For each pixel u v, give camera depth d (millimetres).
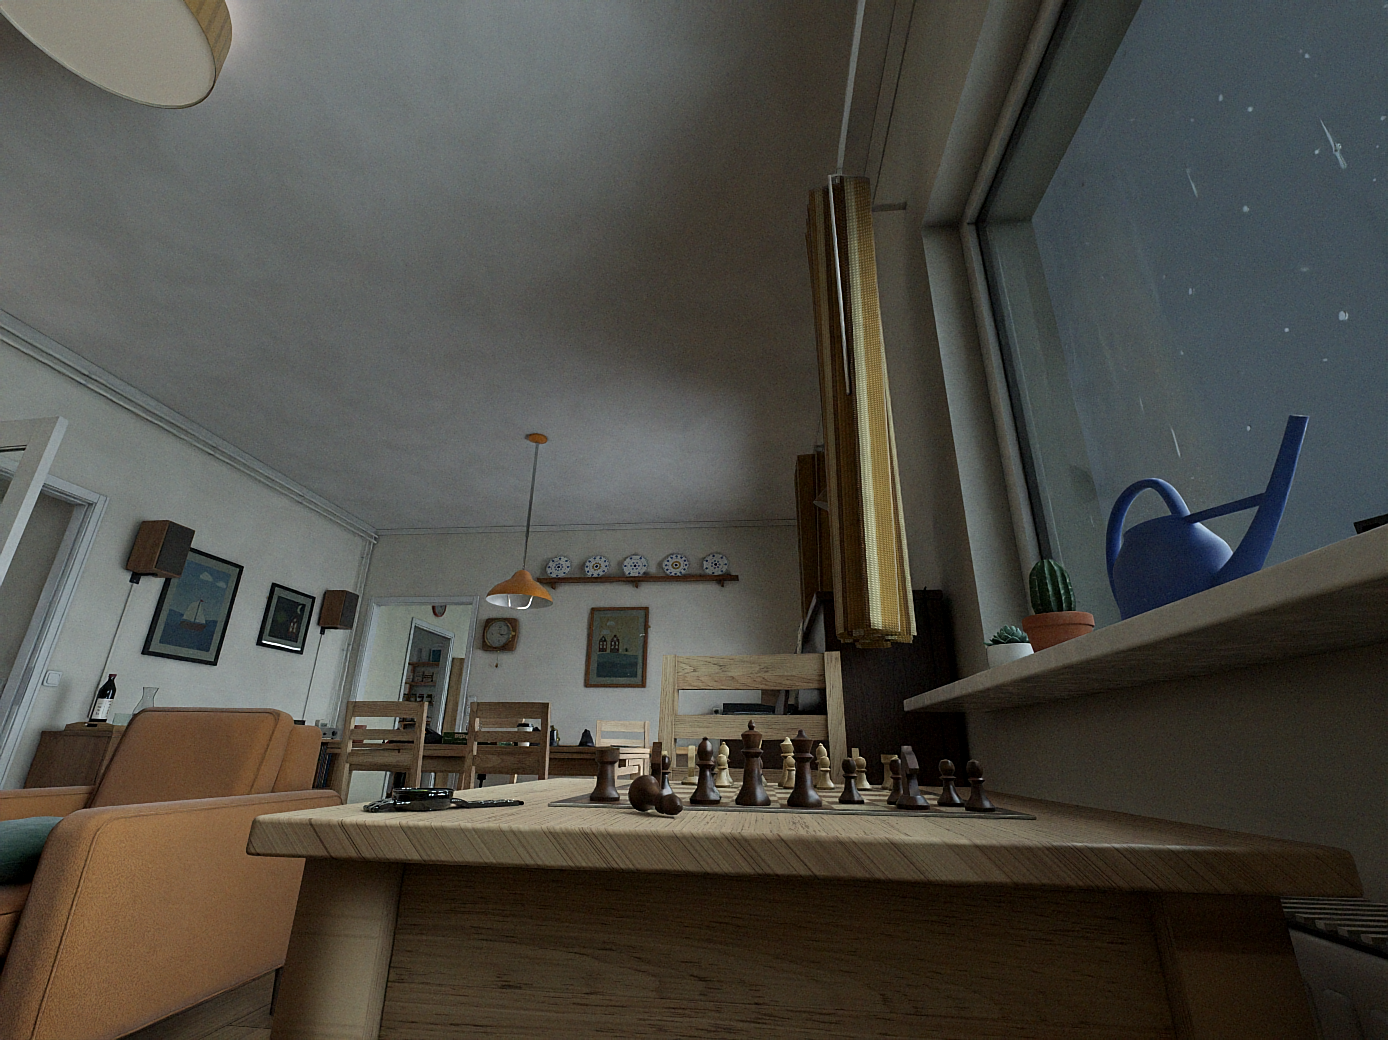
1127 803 828
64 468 3440
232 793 1814
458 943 344
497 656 5667
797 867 303
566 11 1824
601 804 431
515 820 347
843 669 1542
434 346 3366
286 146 2251
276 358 3493
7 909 1239
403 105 2100
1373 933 377
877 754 1465
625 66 1969
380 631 6312
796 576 5613
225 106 2111
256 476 4723
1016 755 1185
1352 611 380
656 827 327
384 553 6171
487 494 5322
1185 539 601
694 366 3504
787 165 2293
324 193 2441
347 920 339
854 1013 312
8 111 2136
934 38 1579
